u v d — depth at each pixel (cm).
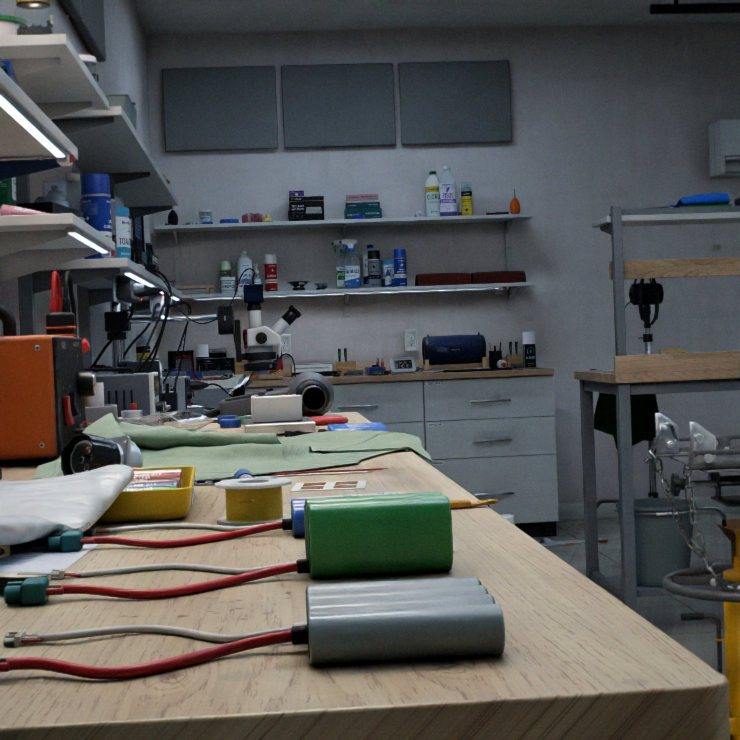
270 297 715.6
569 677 44.1
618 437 437.0
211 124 706.9
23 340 136.3
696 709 42.3
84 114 288.8
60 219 222.4
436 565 64.6
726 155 712.9
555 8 685.7
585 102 726.6
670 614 476.6
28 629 55.3
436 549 64.5
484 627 46.9
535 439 667.7
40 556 75.2
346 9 671.7
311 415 204.2
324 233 717.1
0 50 224.0
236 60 711.8
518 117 724.0
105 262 289.7
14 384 136.3
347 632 46.6
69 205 314.5
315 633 46.5
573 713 42.0
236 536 79.6
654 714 42.2
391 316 720.7
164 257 710.9
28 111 171.9
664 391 437.0
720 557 591.1
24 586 60.4
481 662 46.7
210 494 104.4
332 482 109.1
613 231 434.8
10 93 159.7
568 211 727.1
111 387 296.7
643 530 444.7
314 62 715.0
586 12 696.6
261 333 385.2
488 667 46.0
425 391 663.0
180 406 438.5
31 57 230.4
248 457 131.6
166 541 76.7
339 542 64.0
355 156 717.6
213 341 713.7
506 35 722.6
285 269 715.9
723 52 732.0
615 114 728.0
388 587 52.7
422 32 719.1
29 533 74.6
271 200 714.6
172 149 705.6
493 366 713.4
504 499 667.1
